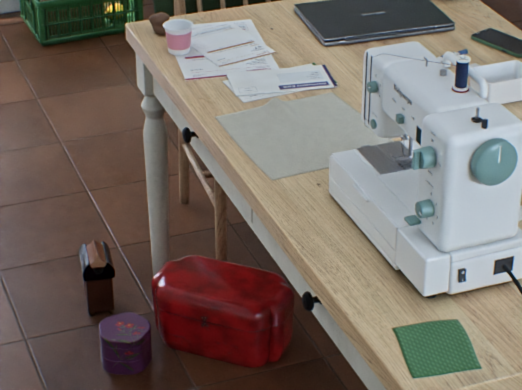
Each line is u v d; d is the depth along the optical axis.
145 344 3.238
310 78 2.900
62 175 4.094
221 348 3.262
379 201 2.286
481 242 2.154
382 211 2.258
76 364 3.280
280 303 3.215
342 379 3.229
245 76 2.908
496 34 3.094
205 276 3.299
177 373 3.250
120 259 3.688
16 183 4.051
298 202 2.454
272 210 2.429
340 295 2.195
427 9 3.198
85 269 3.376
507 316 2.144
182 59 2.994
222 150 2.627
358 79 2.906
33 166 4.143
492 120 2.090
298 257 2.313
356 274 2.249
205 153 2.867
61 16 4.906
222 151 2.624
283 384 3.213
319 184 2.511
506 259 2.186
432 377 2.008
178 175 4.094
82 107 4.495
